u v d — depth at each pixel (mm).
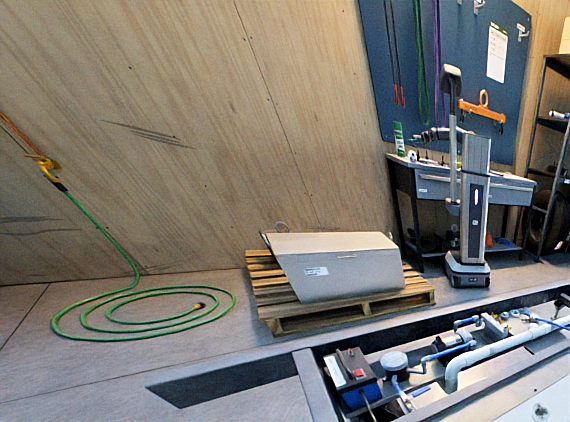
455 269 2191
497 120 2357
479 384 804
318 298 1524
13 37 1029
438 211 2618
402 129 1998
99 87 1193
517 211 3290
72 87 1157
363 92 1746
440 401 724
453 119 1556
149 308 1431
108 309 1349
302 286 1429
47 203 1290
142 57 1212
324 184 1920
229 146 1534
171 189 1500
